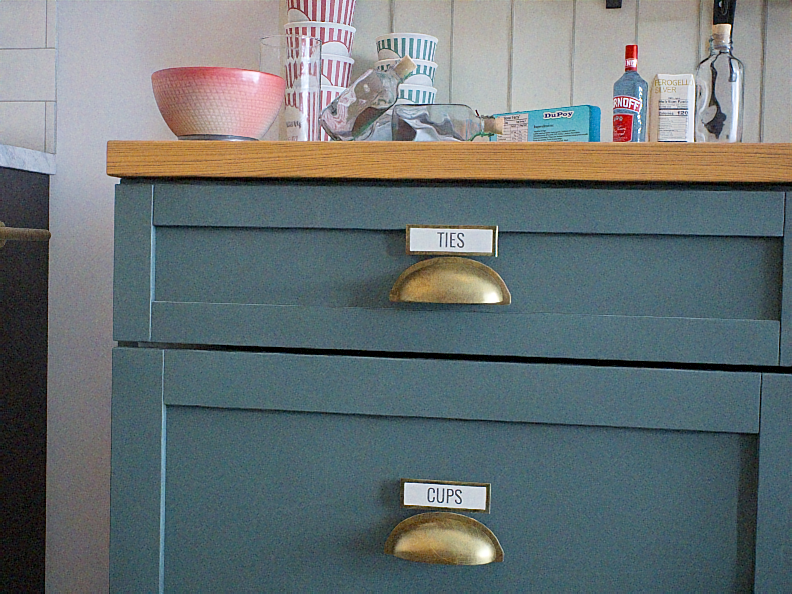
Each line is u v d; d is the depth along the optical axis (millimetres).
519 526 925
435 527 914
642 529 906
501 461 926
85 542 1587
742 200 876
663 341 891
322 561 956
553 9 1414
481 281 898
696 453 897
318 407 944
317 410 945
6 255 1465
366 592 950
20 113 1574
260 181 968
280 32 1480
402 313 929
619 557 911
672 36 1389
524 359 1336
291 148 931
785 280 872
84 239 1572
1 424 1465
